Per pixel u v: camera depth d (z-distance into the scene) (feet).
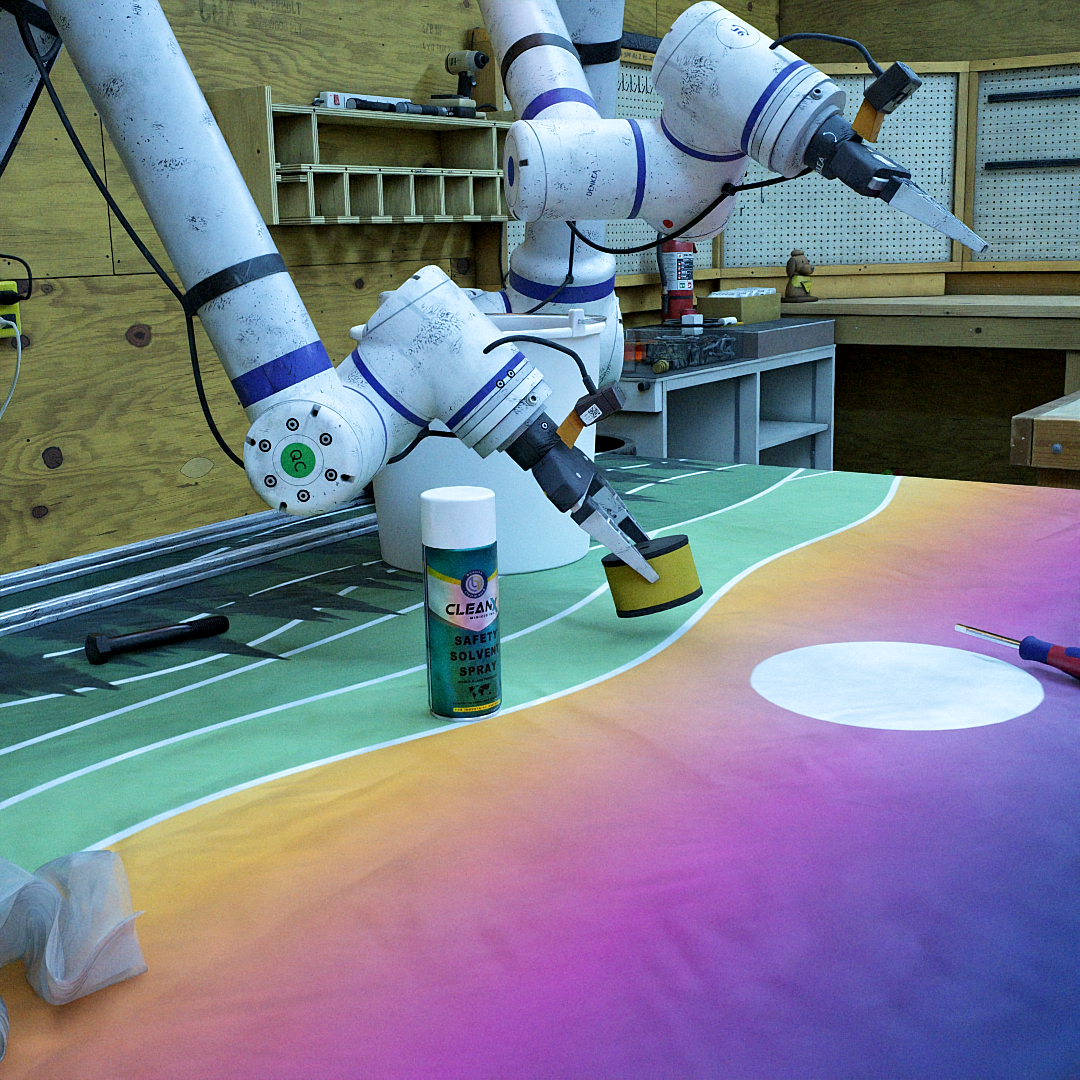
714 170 4.641
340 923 2.720
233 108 10.732
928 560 5.515
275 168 10.679
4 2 4.183
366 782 3.419
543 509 5.428
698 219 4.791
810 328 16.079
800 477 7.396
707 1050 2.269
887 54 17.927
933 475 18.624
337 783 3.418
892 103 4.276
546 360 5.276
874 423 18.954
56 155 9.862
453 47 13.257
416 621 4.831
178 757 3.615
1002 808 3.174
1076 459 8.119
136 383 10.636
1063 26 16.686
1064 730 3.647
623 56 15.087
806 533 6.052
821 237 17.453
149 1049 2.311
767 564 5.516
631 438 13.753
